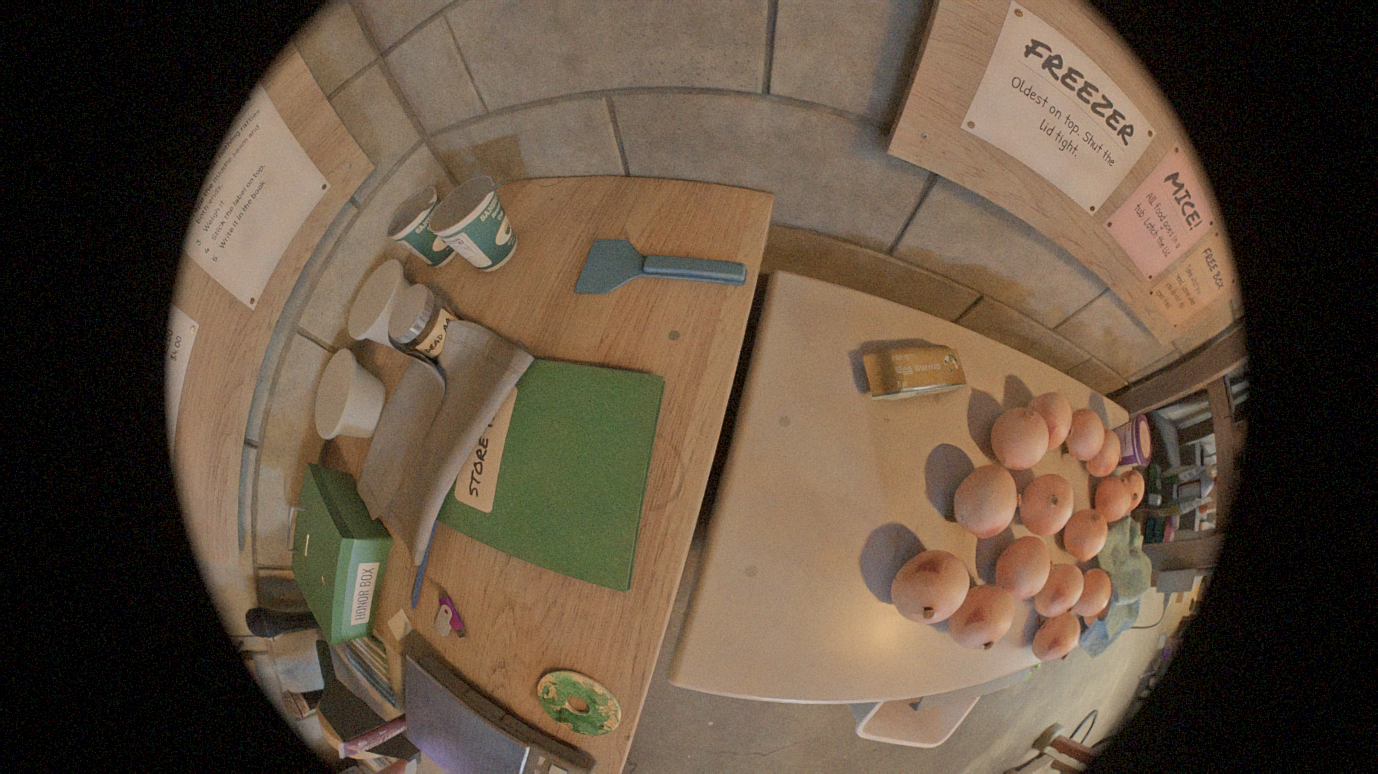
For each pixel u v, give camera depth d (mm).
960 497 272
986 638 182
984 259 350
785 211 421
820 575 287
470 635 217
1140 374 295
